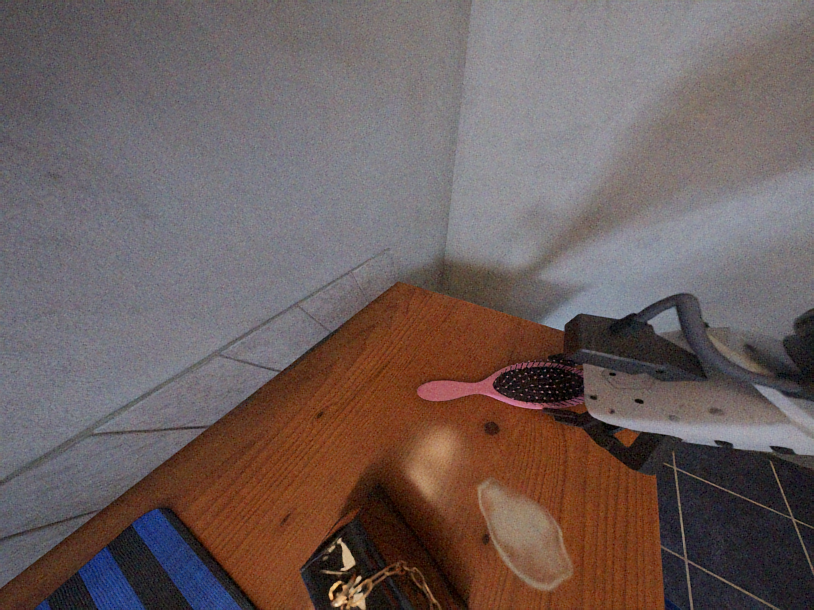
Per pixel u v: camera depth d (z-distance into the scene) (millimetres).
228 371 210
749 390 101
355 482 193
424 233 413
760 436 95
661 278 375
